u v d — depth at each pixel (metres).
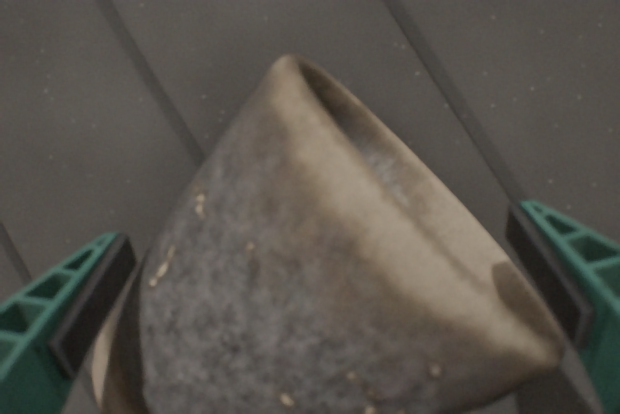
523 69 0.143
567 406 0.146
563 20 0.141
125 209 0.164
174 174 0.161
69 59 0.165
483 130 0.145
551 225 0.088
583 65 0.141
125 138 0.163
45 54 0.166
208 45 0.157
